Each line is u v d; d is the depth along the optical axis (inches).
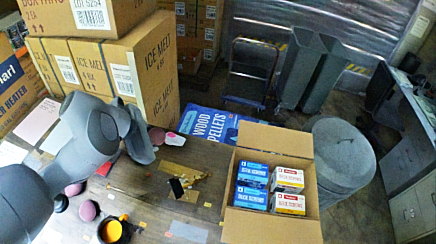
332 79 69.19
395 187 56.94
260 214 21.35
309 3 81.39
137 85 31.49
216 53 106.20
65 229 22.29
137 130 22.30
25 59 72.03
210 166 31.26
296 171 27.21
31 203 7.33
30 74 76.82
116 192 27.11
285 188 26.40
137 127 22.35
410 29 71.09
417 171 48.32
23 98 35.52
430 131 47.47
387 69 60.23
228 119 48.09
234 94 86.25
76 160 15.07
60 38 29.24
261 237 18.89
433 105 57.19
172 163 31.20
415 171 49.24
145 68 32.43
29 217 6.97
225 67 111.82
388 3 67.31
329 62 64.82
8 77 30.75
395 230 50.90
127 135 22.51
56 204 23.25
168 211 25.98
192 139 34.61
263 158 28.40
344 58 61.17
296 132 29.16
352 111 94.20
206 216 25.85
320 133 40.35
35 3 25.08
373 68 90.77
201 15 86.88
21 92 34.71
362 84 99.00
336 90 105.64
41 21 27.59
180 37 94.34
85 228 22.91
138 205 26.16
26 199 7.17
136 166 30.34
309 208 24.04
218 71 108.71
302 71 70.36
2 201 6.05
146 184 28.46
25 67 73.10
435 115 53.76
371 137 82.31
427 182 43.82
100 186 27.43
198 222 25.21
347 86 103.46
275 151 27.45
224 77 105.29
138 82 30.96
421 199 44.27
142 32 30.18
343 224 55.28
